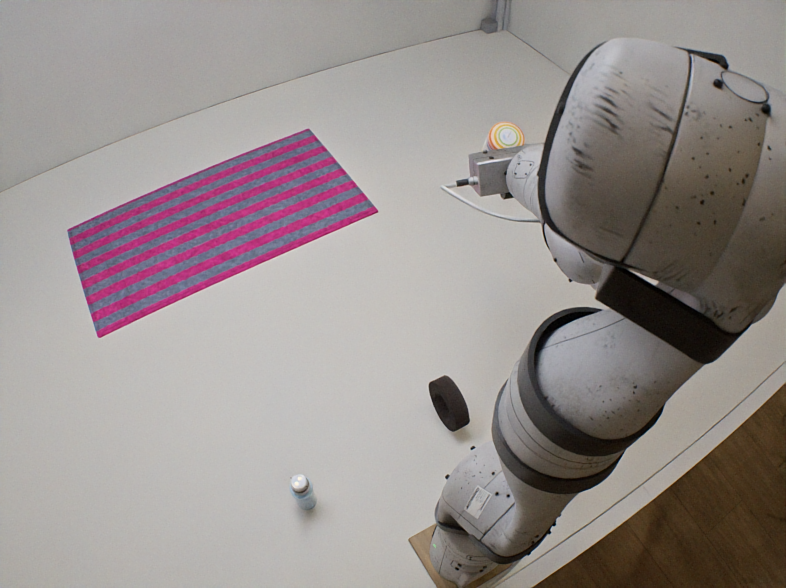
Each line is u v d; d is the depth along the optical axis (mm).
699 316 207
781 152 157
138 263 1108
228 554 778
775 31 904
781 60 922
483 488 509
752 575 1364
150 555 772
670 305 212
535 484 363
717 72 173
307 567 769
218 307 1046
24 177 1282
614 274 221
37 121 1199
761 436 1632
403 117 1391
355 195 1215
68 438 883
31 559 752
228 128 1376
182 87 1354
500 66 1546
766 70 966
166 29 1215
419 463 866
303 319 1029
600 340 294
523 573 761
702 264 182
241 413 918
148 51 1233
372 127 1366
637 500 818
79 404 922
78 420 904
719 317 202
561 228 213
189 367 969
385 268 1099
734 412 901
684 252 183
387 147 1318
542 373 324
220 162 1290
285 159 1290
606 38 1342
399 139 1337
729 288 184
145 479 845
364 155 1301
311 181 1243
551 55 1562
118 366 969
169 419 909
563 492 359
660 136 169
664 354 244
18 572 737
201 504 824
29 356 979
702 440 873
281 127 1372
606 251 205
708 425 886
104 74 1214
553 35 1515
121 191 1247
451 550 620
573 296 1055
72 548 770
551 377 316
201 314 1037
